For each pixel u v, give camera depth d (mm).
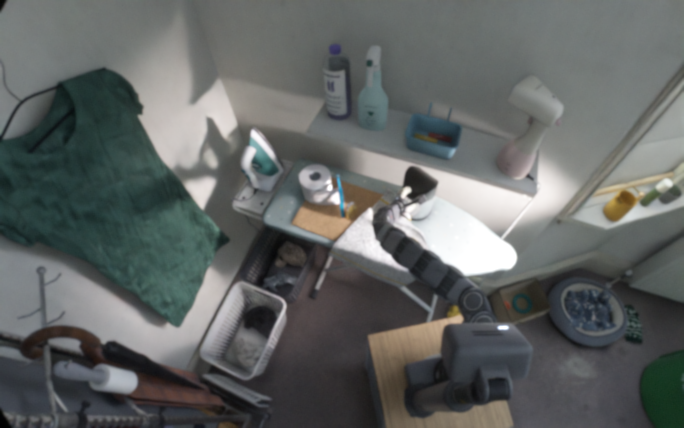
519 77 817
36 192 617
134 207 905
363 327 1876
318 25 908
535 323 1842
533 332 1814
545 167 1026
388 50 902
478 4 706
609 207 1141
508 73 821
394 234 743
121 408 683
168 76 985
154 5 834
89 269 886
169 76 989
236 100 1315
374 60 792
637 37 614
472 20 744
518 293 1943
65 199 687
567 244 1557
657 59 629
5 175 541
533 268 1771
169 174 1030
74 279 839
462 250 1183
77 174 707
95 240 821
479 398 338
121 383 592
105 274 852
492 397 323
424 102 1008
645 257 1714
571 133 885
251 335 1853
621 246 1725
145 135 889
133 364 697
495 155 964
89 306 910
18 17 533
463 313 646
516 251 1477
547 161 1003
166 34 915
